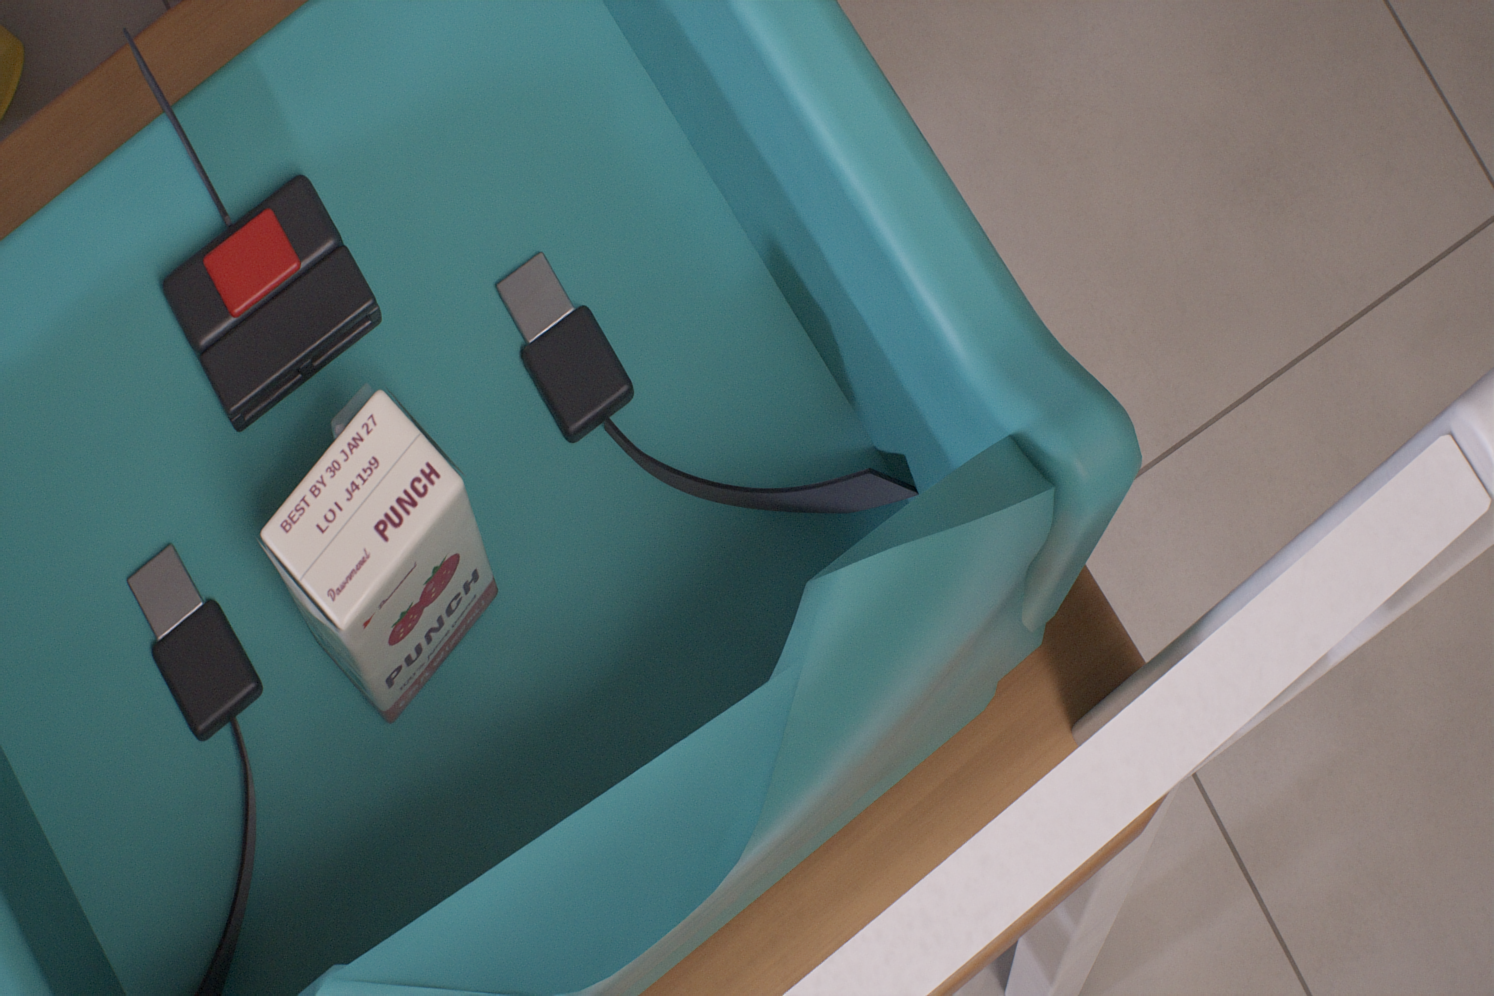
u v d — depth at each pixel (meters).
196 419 0.947
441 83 0.974
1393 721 1.480
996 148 1.563
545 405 0.945
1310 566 0.559
